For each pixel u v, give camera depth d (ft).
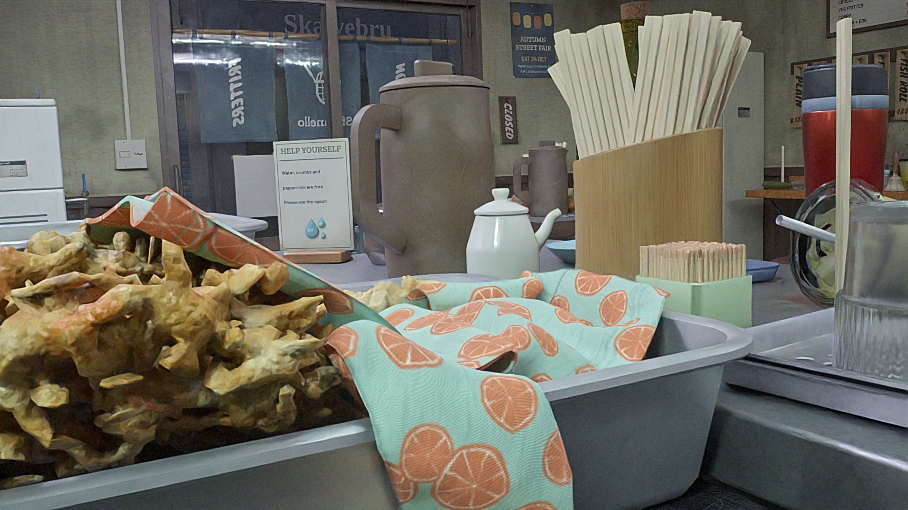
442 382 0.834
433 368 0.844
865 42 11.080
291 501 0.805
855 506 1.013
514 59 14.060
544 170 7.563
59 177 7.004
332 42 12.434
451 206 2.491
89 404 0.727
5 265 0.778
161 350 0.741
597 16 14.917
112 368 0.669
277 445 0.748
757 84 12.564
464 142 2.486
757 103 12.601
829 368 1.122
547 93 14.496
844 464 1.022
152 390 0.717
